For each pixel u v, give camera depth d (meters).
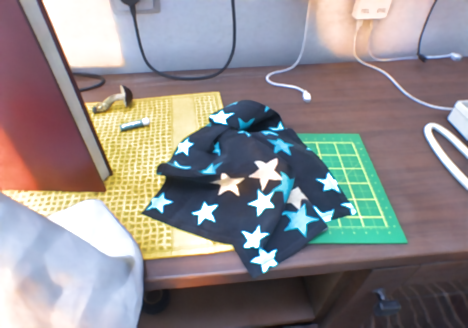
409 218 0.340
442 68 0.584
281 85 0.536
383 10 0.543
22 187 0.362
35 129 0.295
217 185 0.348
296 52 0.609
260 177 0.343
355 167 0.393
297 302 0.513
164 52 0.582
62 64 0.272
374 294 0.380
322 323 0.498
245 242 0.311
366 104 0.499
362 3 0.531
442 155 0.400
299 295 0.522
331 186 0.368
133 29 0.546
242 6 0.536
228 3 0.530
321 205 0.347
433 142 0.419
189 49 0.583
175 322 0.492
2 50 0.237
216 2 0.527
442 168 0.395
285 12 0.550
